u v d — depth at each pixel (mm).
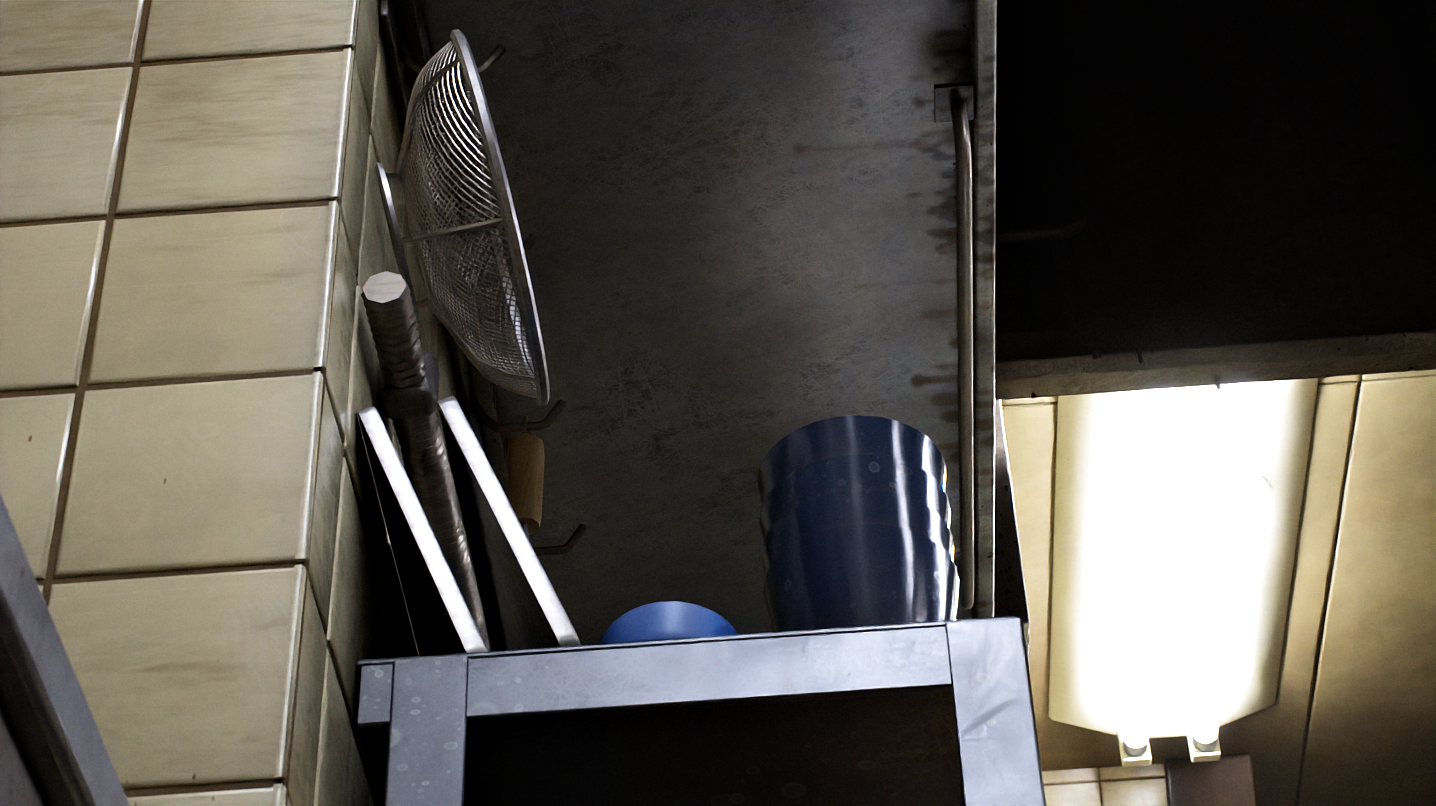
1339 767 3760
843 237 1500
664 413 1603
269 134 1206
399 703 1055
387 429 1262
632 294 1528
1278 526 3338
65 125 1219
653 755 1121
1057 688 3584
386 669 1068
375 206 1276
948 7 1382
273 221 1170
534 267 1509
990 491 1632
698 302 1534
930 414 1611
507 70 1403
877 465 1143
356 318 1200
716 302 1535
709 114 1430
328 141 1201
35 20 1271
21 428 1099
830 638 1064
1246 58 2443
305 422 1090
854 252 1509
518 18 1378
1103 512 3291
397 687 1061
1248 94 2412
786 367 1577
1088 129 2394
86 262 1160
